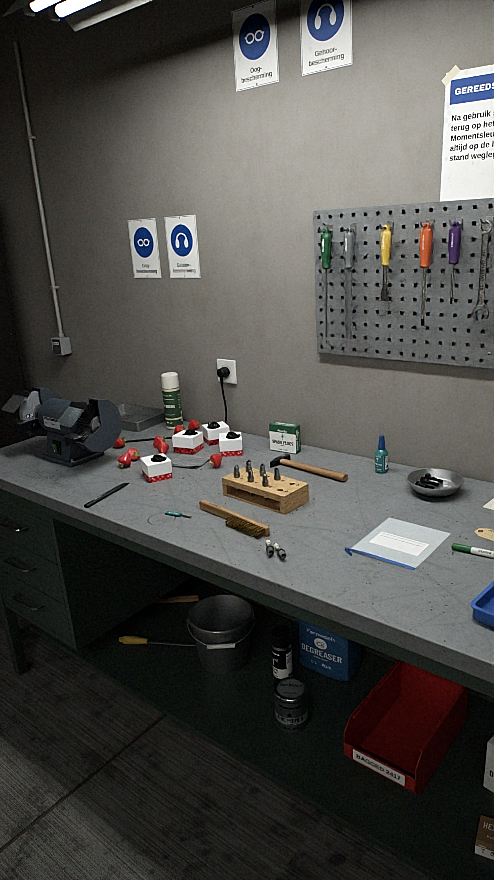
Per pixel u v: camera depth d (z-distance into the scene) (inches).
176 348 94.01
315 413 81.05
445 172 61.82
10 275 116.80
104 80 87.15
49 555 78.55
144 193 88.72
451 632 44.38
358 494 67.38
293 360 80.77
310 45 66.63
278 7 67.71
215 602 87.79
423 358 68.55
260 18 69.34
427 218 63.69
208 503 65.46
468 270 62.64
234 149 76.86
